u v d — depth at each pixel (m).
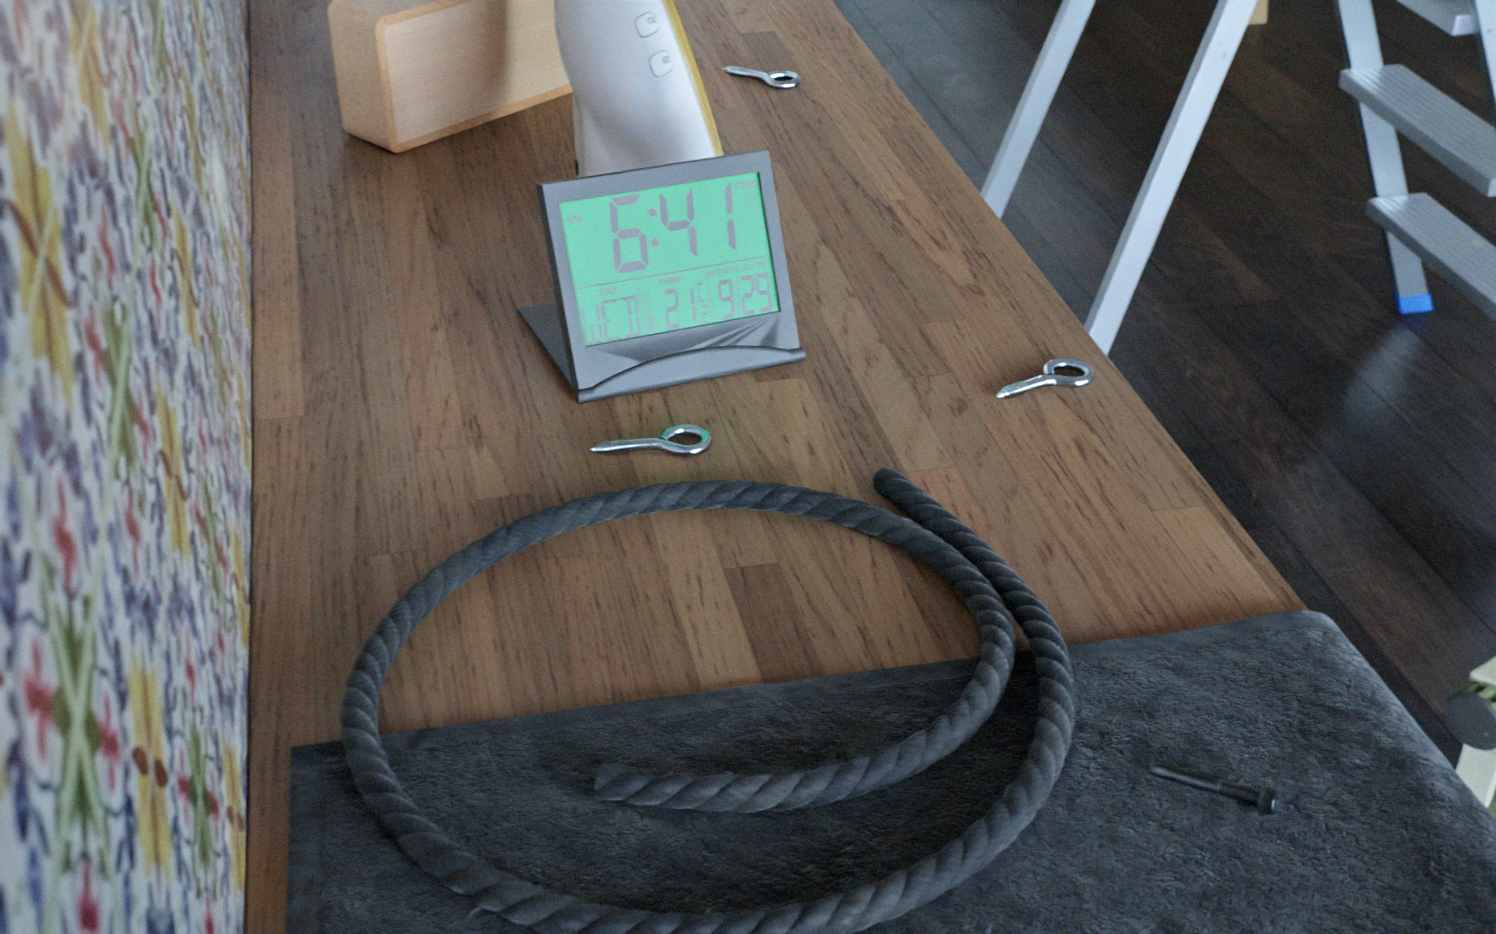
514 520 0.784
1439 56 3.836
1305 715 0.670
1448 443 2.607
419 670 0.701
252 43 1.259
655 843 0.618
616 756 0.654
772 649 0.710
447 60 1.110
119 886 0.377
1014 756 0.653
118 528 0.423
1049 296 0.953
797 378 0.884
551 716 0.672
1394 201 2.782
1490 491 2.507
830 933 0.577
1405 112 2.531
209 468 0.639
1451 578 2.344
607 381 0.865
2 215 0.336
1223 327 2.892
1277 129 3.539
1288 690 0.681
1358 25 2.632
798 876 0.605
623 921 0.573
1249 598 0.738
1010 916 0.591
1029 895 0.599
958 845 0.600
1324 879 0.606
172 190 0.631
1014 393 0.865
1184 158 2.237
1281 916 0.592
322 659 0.707
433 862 0.598
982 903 0.596
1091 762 0.651
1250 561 0.759
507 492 0.802
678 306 0.877
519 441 0.837
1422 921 0.590
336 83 1.200
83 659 0.362
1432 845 0.615
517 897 0.583
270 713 0.681
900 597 0.738
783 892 0.599
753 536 0.774
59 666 0.338
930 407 0.861
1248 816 0.629
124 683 0.408
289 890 0.602
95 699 0.370
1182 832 0.623
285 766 0.657
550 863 0.611
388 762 0.652
